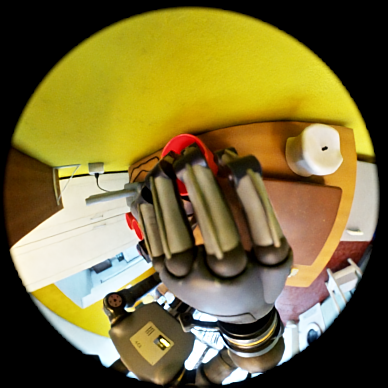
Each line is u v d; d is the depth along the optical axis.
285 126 0.094
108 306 0.131
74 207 0.358
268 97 0.065
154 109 0.112
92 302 0.406
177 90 0.079
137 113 0.111
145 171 0.383
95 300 0.459
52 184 0.130
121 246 0.665
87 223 0.438
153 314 0.172
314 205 0.065
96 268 1.689
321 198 0.056
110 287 0.780
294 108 0.060
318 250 0.055
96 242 0.480
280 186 0.098
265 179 0.112
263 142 0.131
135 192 0.354
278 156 0.120
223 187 0.154
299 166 0.081
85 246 0.396
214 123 0.171
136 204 0.060
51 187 0.124
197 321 0.062
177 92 0.082
